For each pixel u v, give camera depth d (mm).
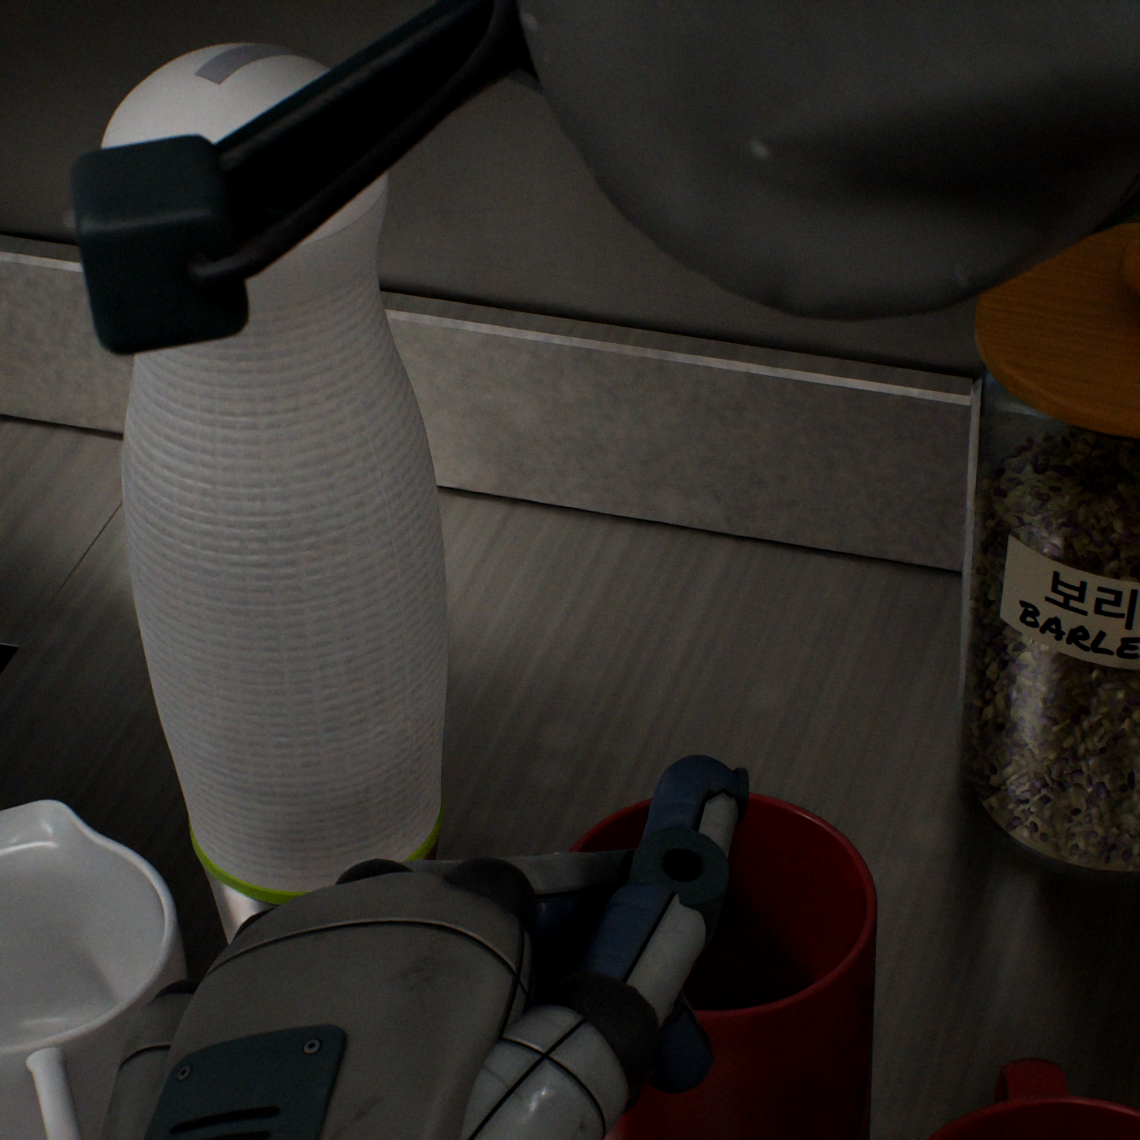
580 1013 512
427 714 616
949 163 319
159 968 796
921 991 883
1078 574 845
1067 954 892
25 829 847
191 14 1007
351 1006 496
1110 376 824
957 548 1023
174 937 805
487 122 997
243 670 589
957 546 1023
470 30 398
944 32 298
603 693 989
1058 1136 727
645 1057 514
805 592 1026
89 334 1083
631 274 1016
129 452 582
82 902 852
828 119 325
